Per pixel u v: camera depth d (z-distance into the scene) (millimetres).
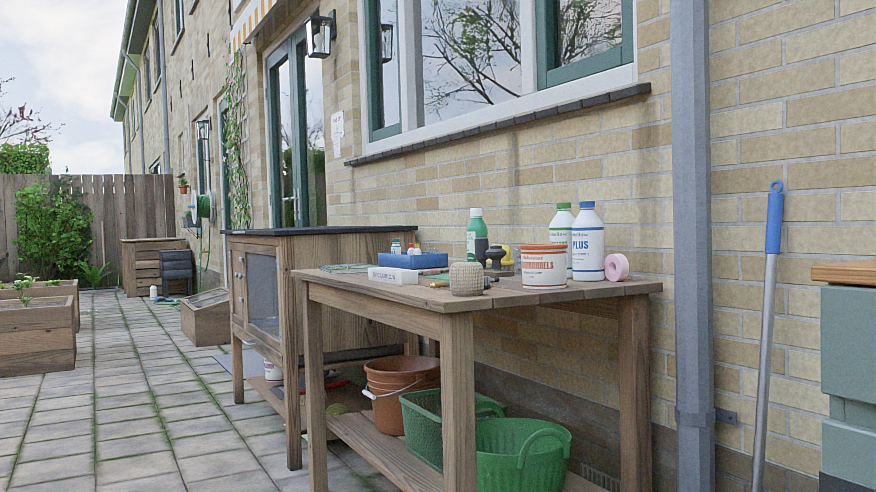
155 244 9625
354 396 3266
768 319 1375
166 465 2802
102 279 10966
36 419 3542
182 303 6226
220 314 5564
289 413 2683
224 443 3063
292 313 2679
